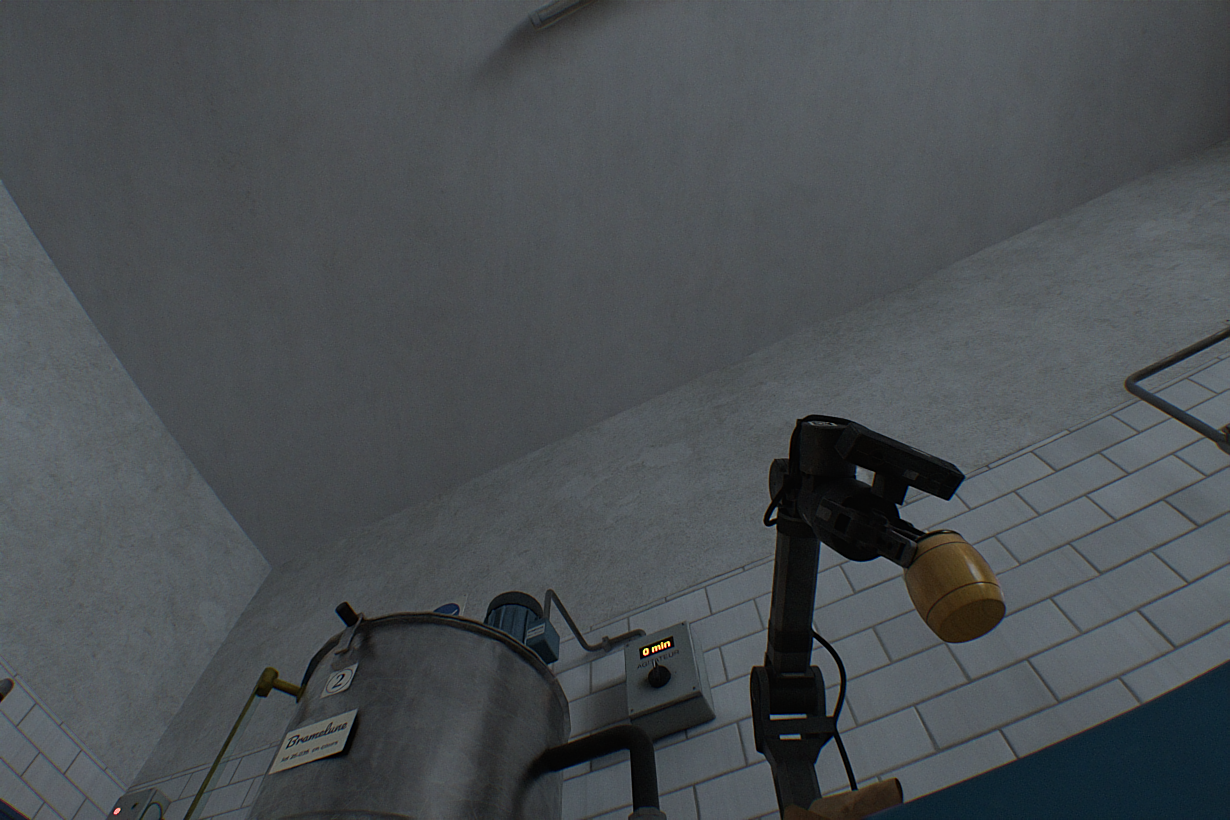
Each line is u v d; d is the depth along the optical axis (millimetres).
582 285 2566
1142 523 1170
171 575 2488
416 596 2212
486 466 2846
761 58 2277
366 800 759
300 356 2668
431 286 2567
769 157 2397
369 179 2424
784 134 2368
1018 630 1121
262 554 3011
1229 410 1274
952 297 2299
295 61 2274
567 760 957
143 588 2341
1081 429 1459
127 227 2476
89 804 1793
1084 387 1573
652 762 891
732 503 1857
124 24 2211
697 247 2514
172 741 2079
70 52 2238
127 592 2269
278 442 2806
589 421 2771
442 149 2387
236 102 2320
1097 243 2136
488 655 1026
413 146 2383
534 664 1082
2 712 1680
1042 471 1414
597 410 2753
